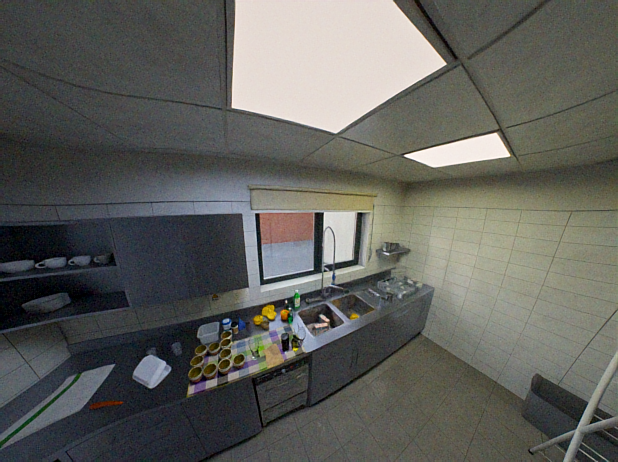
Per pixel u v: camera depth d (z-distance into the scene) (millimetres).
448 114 584
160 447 782
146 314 1184
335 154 1203
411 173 1713
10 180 721
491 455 986
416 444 1083
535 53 309
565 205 1040
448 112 571
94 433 618
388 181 2205
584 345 1022
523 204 1266
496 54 312
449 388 1501
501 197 1418
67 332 937
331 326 1765
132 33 282
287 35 314
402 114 629
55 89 409
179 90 471
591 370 1016
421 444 1078
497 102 462
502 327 1458
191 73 407
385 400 1468
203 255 1047
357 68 408
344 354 1425
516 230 1334
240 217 1111
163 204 1112
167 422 777
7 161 708
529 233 1246
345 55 367
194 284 1053
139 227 845
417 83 438
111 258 891
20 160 721
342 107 608
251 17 270
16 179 727
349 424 1280
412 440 1113
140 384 839
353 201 1947
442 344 2068
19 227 752
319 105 599
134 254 856
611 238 916
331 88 500
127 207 1005
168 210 1135
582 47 309
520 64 330
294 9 258
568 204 1028
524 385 1284
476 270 1688
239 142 962
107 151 882
